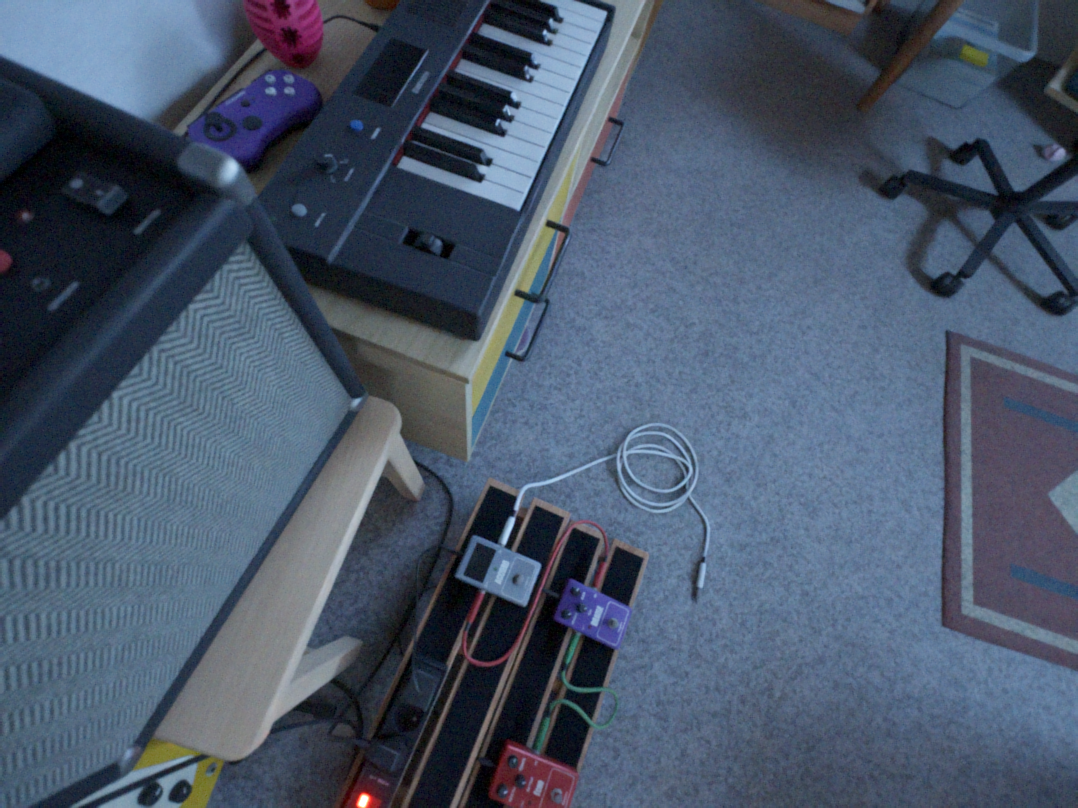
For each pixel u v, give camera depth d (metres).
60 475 0.215
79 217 0.219
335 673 0.692
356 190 0.481
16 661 0.237
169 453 0.274
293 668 0.443
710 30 1.541
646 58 1.457
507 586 0.763
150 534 0.289
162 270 0.213
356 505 0.489
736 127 1.402
